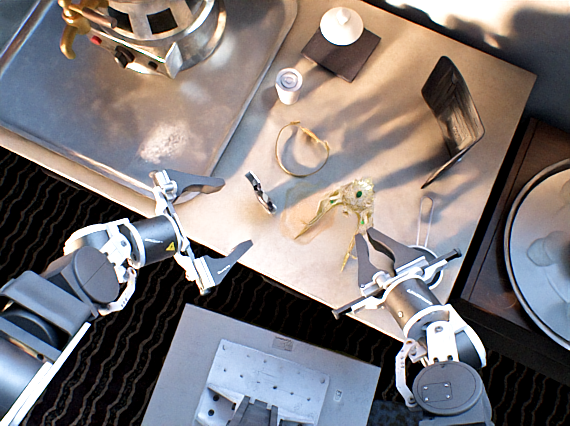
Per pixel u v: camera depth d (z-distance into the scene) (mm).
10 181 1408
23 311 409
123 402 1270
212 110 791
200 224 750
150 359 1296
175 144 777
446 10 804
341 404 829
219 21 814
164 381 836
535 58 812
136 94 797
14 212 1387
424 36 828
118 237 565
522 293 843
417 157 778
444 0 786
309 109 796
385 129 788
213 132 782
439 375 464
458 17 806
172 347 849
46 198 1397
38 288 433
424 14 836
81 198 1397
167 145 776
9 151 1429
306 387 826
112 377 1284
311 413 816
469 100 667
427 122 792
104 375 1285
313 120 791
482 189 766
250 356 837
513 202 867
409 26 833
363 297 605
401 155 778
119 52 748
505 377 1291
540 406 1274
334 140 783
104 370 1288
